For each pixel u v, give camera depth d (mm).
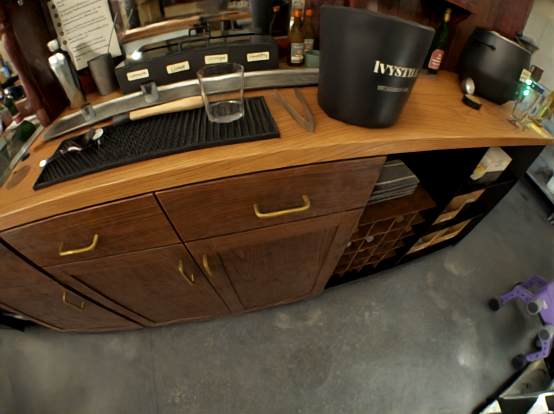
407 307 1134
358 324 1087
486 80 610
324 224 569
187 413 777
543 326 691
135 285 595
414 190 846
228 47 528
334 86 376
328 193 474
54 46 359
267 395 865
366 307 1145
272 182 407
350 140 379
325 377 921
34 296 510
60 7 341
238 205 431
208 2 521
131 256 467
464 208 1074
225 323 1080
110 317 757
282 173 396
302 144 365
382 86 333
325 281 954
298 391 880
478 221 1146
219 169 352
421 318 1088
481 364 869
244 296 868
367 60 304
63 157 351
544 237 1422
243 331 1059
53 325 755
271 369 945
